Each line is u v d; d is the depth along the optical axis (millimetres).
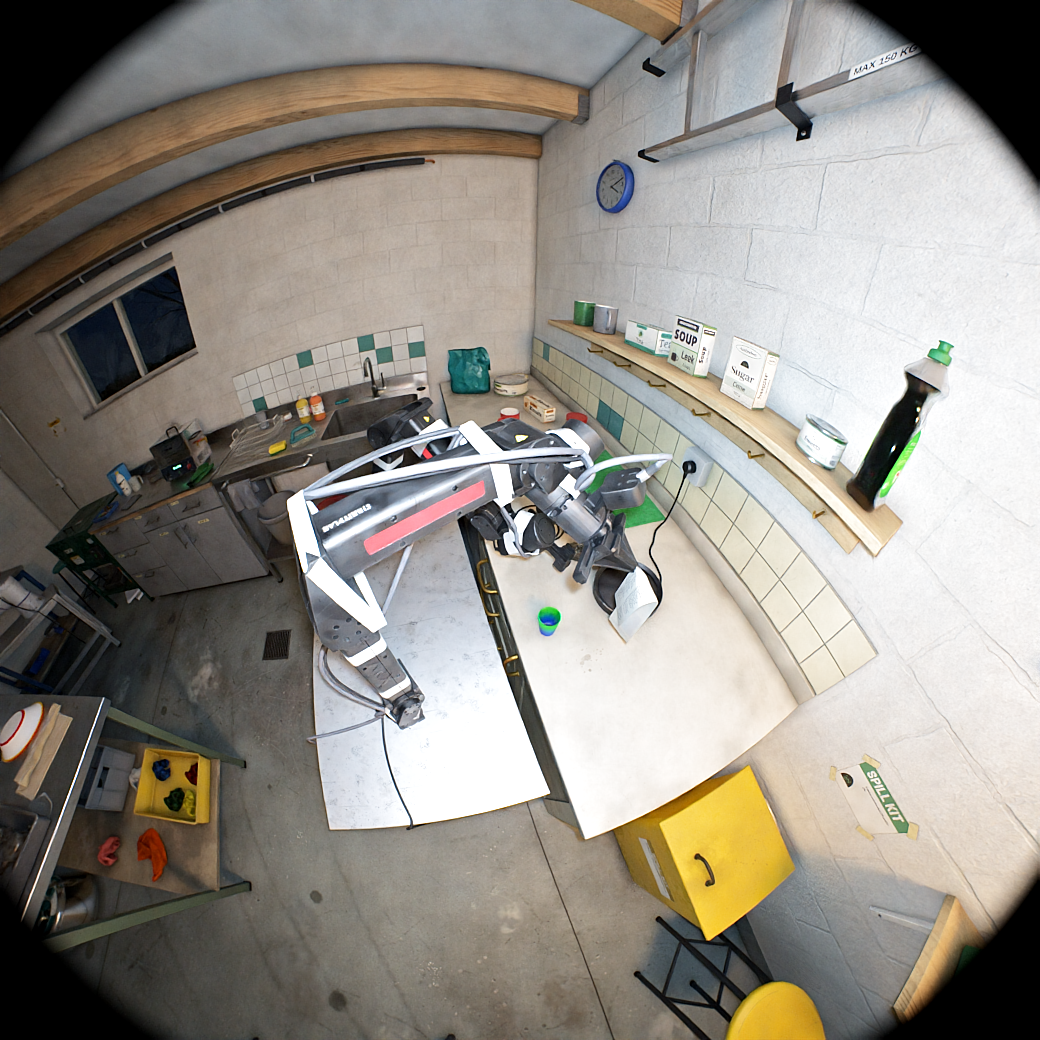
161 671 1152
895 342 206
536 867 806
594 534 397
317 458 1368
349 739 471
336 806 367
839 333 302
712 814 531
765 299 430
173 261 720
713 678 591
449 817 386
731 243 429
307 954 360
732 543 738
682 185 440
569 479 383
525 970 434
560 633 697
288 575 1879
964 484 155
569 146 716
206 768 709
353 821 353
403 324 1564
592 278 1041
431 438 310
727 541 756
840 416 365
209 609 1590
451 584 750
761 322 469
